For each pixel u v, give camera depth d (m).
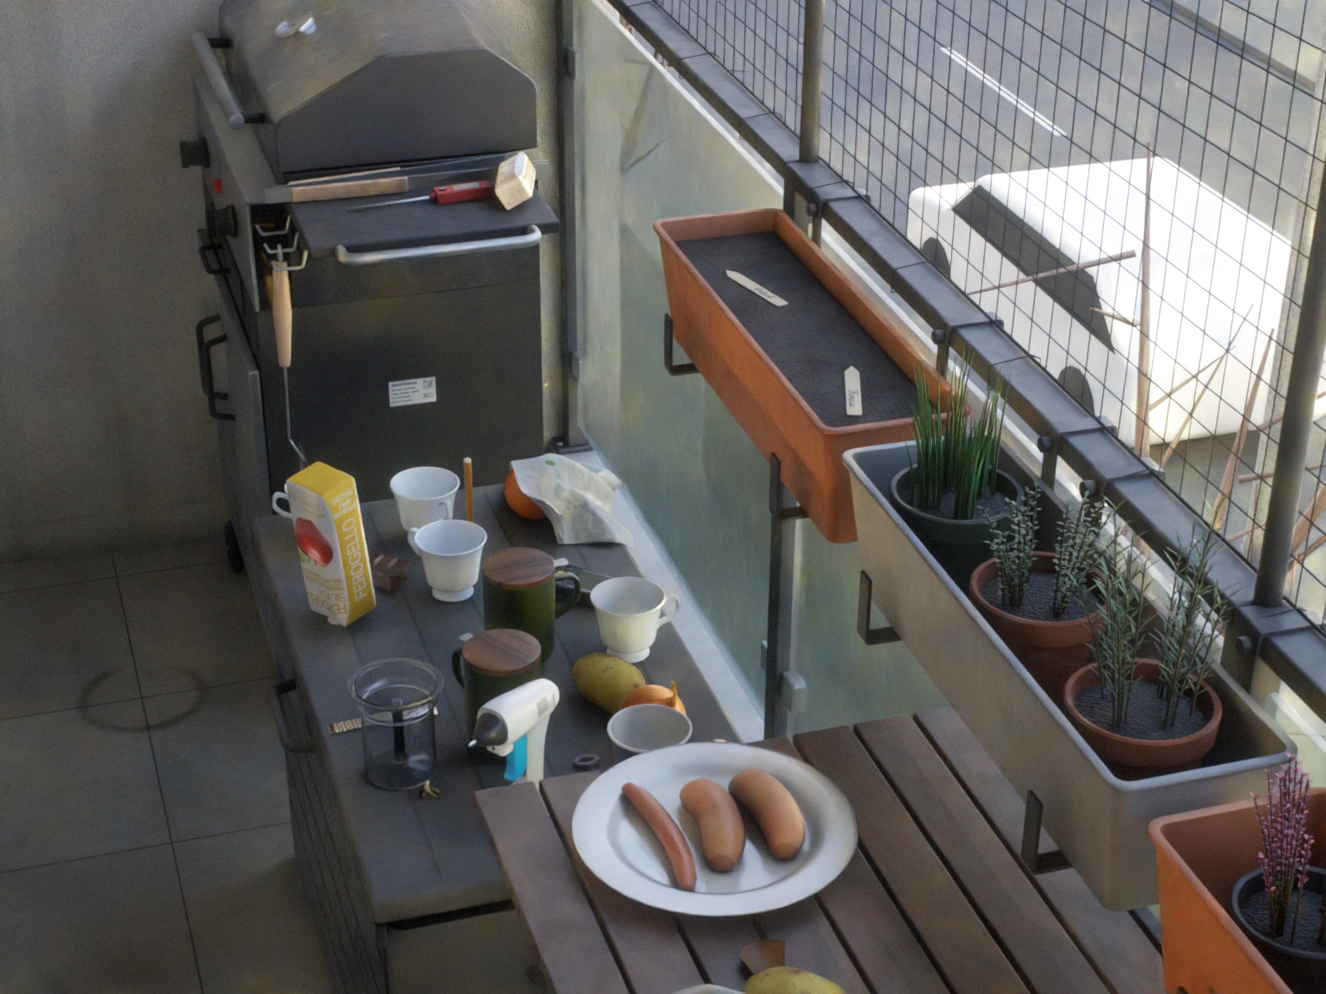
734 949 2.004
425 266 3.277
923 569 2.100
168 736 3.550
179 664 3.729
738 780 2.163
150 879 3.241
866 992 1.957
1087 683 1.916
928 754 2.265
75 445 3.932
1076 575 1.983
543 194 3.975
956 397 2.176
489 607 2.649
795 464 2.433
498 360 3.388
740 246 2.772
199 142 3.528
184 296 3.861
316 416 3.339
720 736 2.586
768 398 2.470
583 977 1.969
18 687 3.663
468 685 2.490
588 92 3.908
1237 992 1.645
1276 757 1.805
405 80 3.131
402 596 2.842
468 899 2.348
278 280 3.074
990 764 2.251
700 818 2.118
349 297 3.263
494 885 2.352
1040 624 1.974
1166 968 1.768
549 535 2.981
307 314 3.256
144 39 3.628
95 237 3.762
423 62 3.127
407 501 2.904
